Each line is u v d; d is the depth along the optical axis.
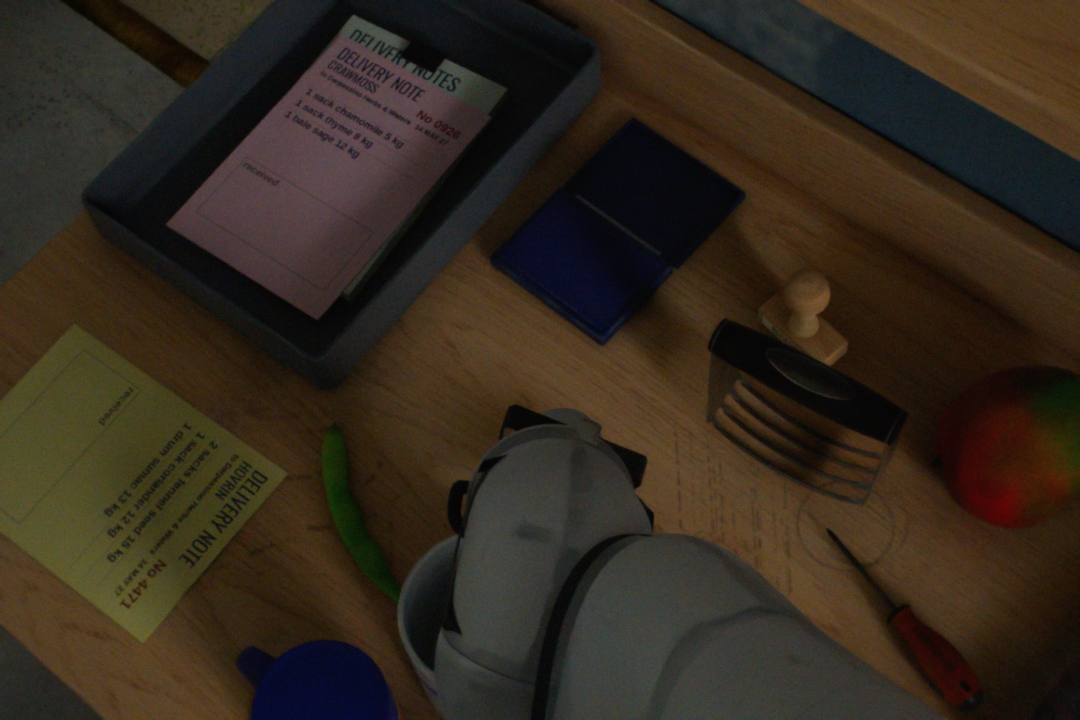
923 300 1.195
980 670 1.065
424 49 1.312
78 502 1.168
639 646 0.575
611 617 0.592
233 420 1.191
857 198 1.201
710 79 1.217
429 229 1.251
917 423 1.150
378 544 1.138
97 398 1.206
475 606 0.667
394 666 1.096
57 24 2.533
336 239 1.236
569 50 1.293
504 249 1.226
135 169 1.269
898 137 1.154
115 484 1.173
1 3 2.561
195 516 1.156
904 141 1.153
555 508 0.656
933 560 1.102
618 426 1.166
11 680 2.043
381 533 1.141
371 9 1.355
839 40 1.118
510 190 1.256
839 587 1.098
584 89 1.271
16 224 2.364
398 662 1.097
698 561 0.597
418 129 1.278
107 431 1.193
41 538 1.157
